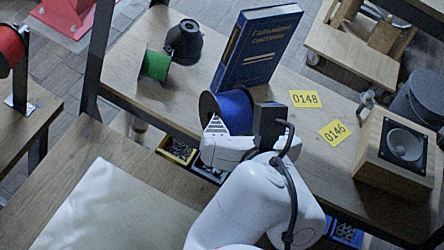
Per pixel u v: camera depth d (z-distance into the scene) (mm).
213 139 737
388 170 1115
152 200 1063
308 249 1042
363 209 1103
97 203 1018
